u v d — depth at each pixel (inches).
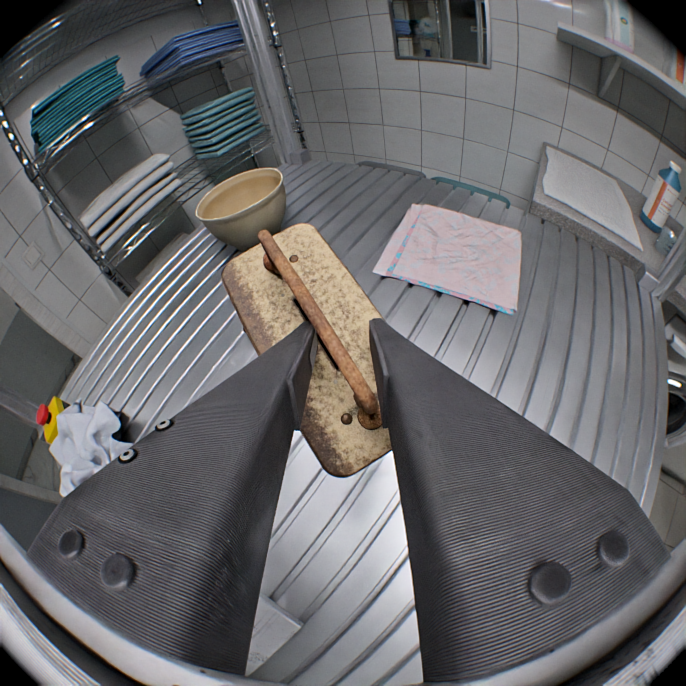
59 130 9.76
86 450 10.41
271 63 15.69
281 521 10.13
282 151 24.78
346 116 42.91
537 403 10.77
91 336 34.43
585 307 12.61
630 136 14.55
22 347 46.55
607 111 14.58
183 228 41.92
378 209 18.92
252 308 4.42
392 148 44.83
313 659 6.88
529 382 11.77
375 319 3.75
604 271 13.64
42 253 21.16
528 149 29.39
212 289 17.36
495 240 15.75
